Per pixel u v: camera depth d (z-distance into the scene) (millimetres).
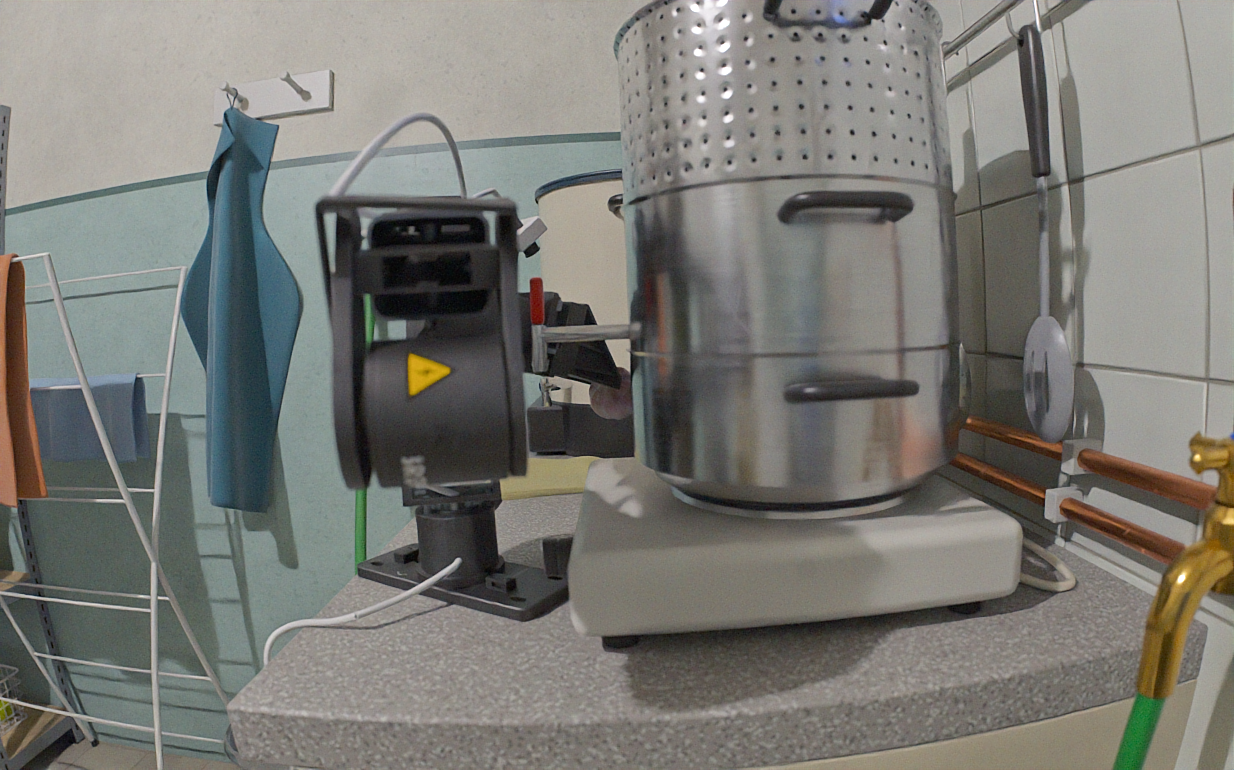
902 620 433
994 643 384
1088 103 459
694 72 423
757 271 417
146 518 1432
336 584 1460
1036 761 352
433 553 507
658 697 360
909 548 404
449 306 352
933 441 440
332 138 1376
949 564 406
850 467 419
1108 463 440
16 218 1353
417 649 420
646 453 498
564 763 340
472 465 274
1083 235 489
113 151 1353
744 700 352
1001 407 639
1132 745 265
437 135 1385
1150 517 419
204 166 1368
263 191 1379
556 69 1382
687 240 440
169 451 1420
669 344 460
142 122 1351
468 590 498
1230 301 338
